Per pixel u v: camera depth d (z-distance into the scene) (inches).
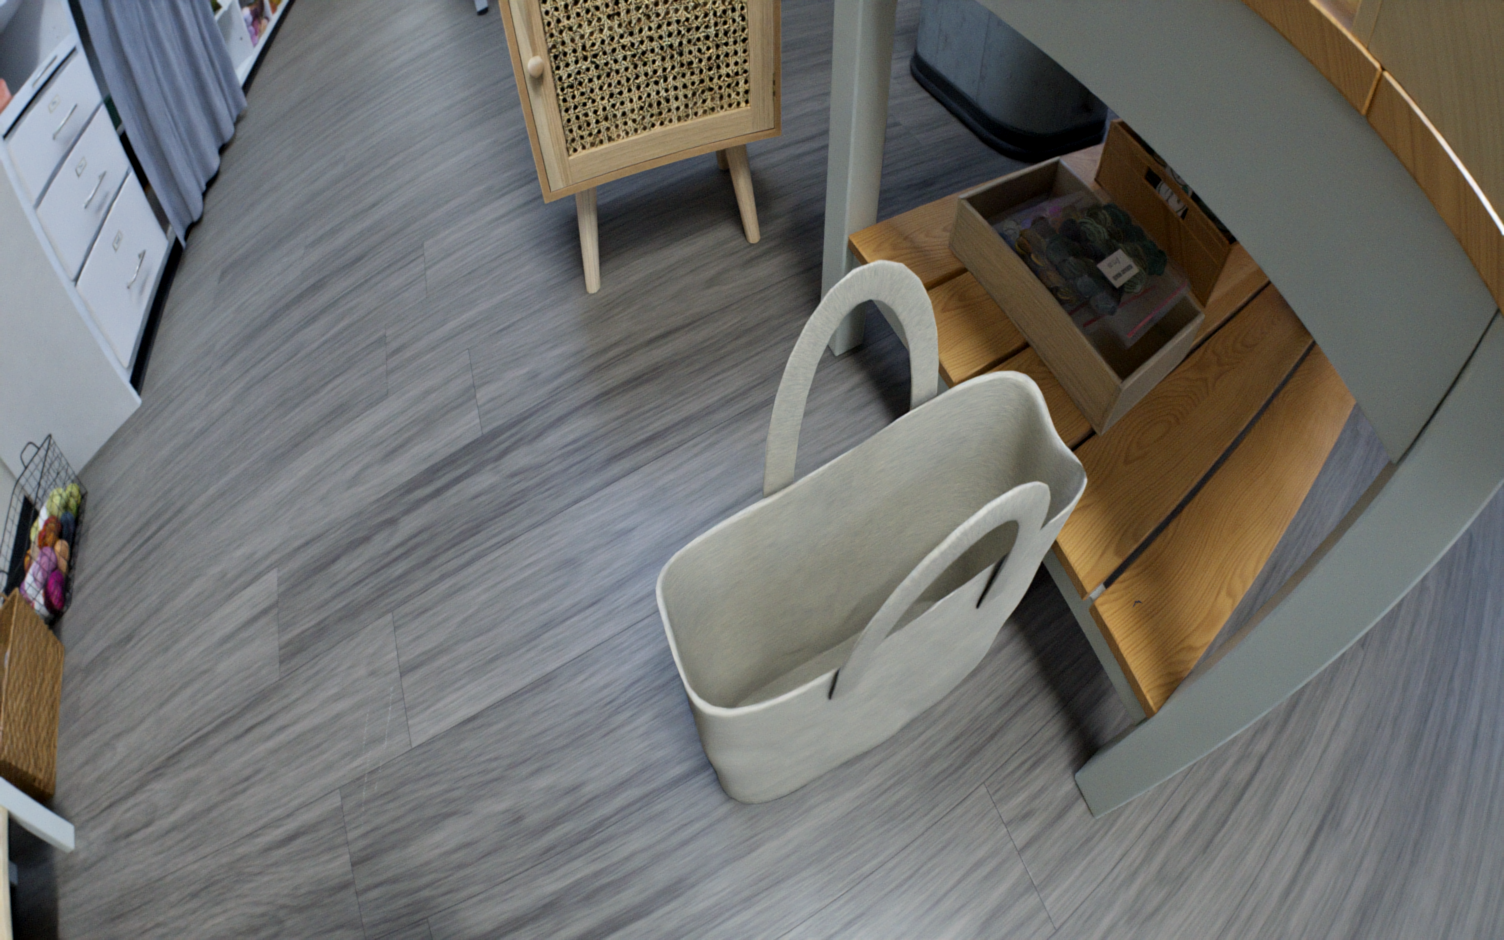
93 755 24.06
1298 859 21.39
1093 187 34.13
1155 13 11.55
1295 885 20.77
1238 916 20.92
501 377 38.32
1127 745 21.16
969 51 46.88
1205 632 20.45
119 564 32.02
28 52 19.55
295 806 25.14
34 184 21.46
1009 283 27.44
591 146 33.41
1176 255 30.04
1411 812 20.10
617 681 28.99
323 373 39.84
